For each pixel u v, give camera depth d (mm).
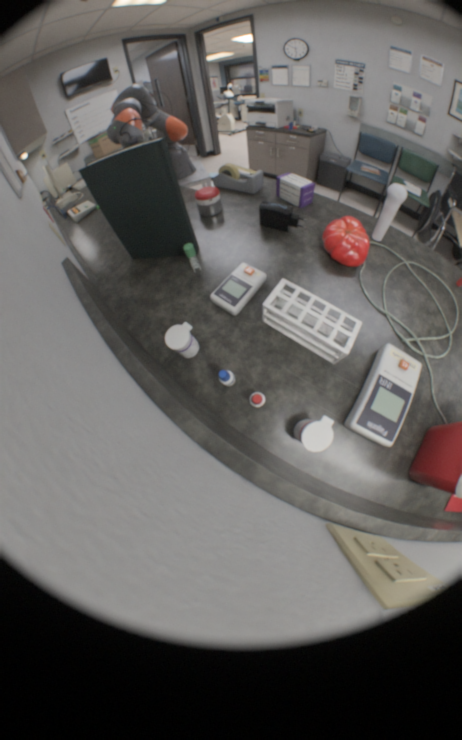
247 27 1154
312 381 257
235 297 317
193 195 869
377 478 161
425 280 327
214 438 147
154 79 1939
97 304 248
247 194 521
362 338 282
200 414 180
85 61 628
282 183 459
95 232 817
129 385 158
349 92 1205
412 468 147
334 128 1688
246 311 325
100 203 281
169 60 1522
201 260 394
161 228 341
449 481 73
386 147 1422
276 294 274
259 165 2243
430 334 265
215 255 398
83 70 693
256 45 1112
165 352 296
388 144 1379
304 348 284
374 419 191
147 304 348
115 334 208
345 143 1764
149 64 1644
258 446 204
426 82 561
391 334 278
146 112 742
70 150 1270
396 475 155
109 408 94
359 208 1934
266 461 153
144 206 296
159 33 855
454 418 173
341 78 1101
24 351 58
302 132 1606
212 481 94
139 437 91
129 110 503
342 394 241
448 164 1064
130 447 75
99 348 171
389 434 175
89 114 1215
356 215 448
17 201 204
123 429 86
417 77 583
